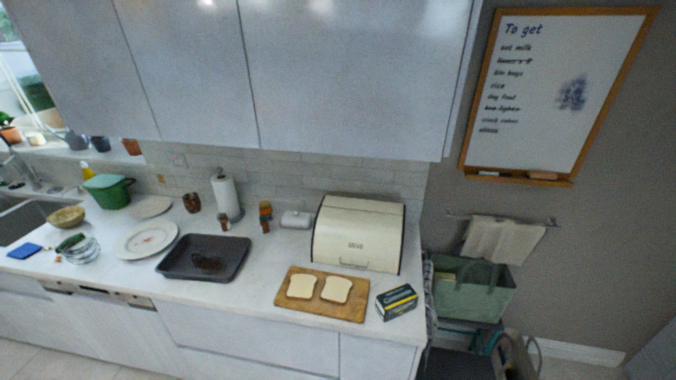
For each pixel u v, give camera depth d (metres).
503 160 1.202
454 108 0.808
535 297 1.578
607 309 1.527
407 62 0.769
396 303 0.985
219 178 1.429
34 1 0.877
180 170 1.574
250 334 1.193
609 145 1.103
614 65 0.962
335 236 1.204
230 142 1.011
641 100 1.008
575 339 1.690
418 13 0.707
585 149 1.111
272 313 1.044
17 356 1.818
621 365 1.732
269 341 1.194
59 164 1.733
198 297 1.104
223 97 0.925
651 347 1.570
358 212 1.253
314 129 0.923
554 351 1.754
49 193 1.728
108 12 0.852
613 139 1.090
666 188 1.147
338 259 1.211
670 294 1.403
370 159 1.320
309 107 0.888
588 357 1.724
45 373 1.731
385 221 1.208
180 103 0.967
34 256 1.295
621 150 1.105
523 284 1.546
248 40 0.818
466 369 1.496
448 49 0.735
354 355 1.125
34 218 1.775
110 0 0.832
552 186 1.154
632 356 1.674
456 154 1.238
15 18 0.919
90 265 1.247
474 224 1.301
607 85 0.995
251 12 0.778
